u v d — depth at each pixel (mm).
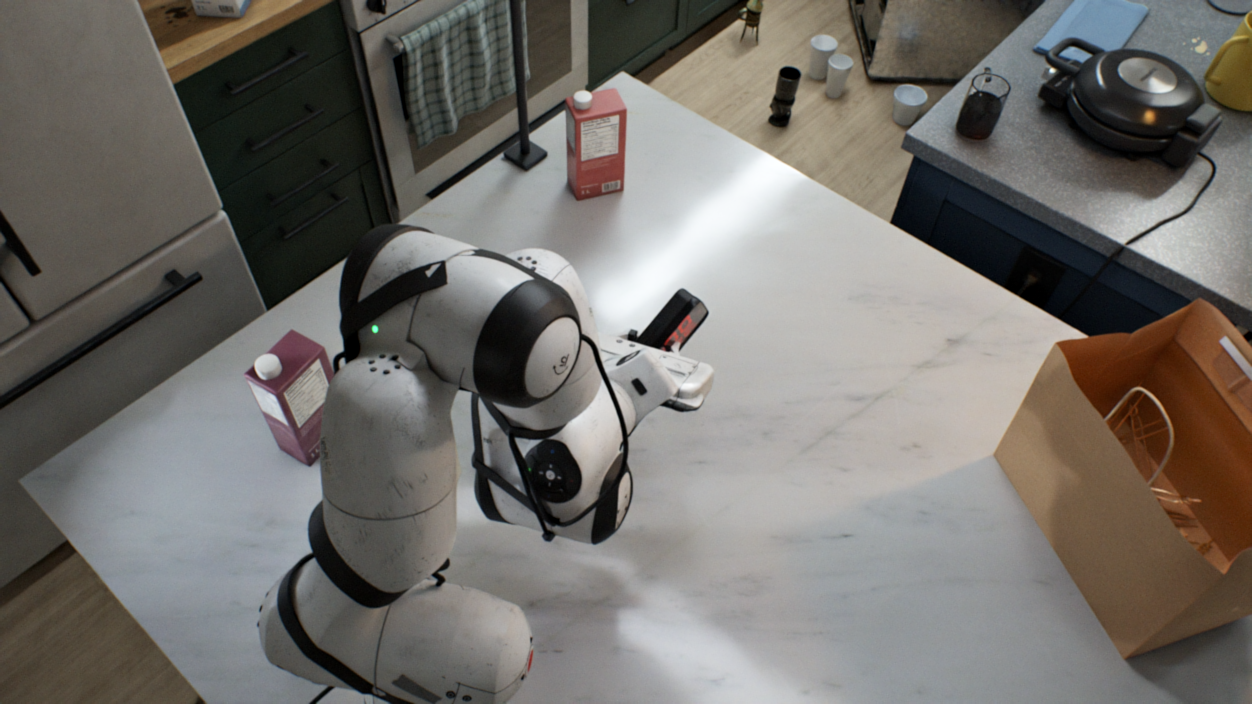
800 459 1417
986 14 3118
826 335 1562
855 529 1349
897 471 1409
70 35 1552
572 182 1730
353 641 841
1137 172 1728
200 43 1895
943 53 3237
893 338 1562
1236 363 1197
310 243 2452
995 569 1318
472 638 848
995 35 3180
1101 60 1739
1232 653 1254
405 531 766
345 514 758
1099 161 1744
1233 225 1651
